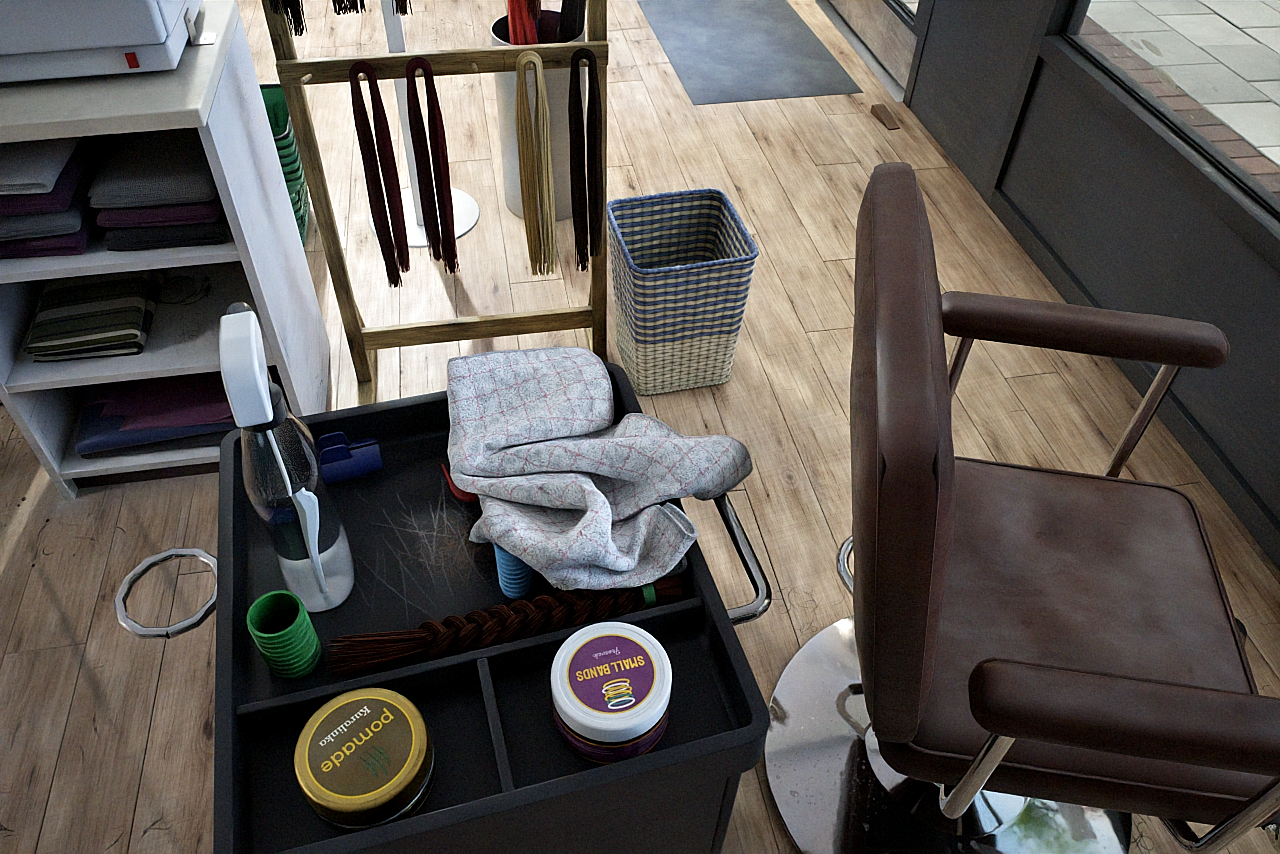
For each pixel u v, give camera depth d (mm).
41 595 1655
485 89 3080
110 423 1761
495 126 2903
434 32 3393
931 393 741
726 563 1747
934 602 828
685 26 3470
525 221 1714
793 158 2808
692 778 647
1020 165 2498
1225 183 1809
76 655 1572
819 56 3315
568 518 755
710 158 2795
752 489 1877
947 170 2784
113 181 1432
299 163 2270
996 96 2543
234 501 774
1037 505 1234
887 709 931
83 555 1719
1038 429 2019
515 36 2173
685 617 725
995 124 2565
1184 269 1946
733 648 683
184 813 1391
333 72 1517
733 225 1969
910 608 805
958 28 2693
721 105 3039
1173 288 1985
